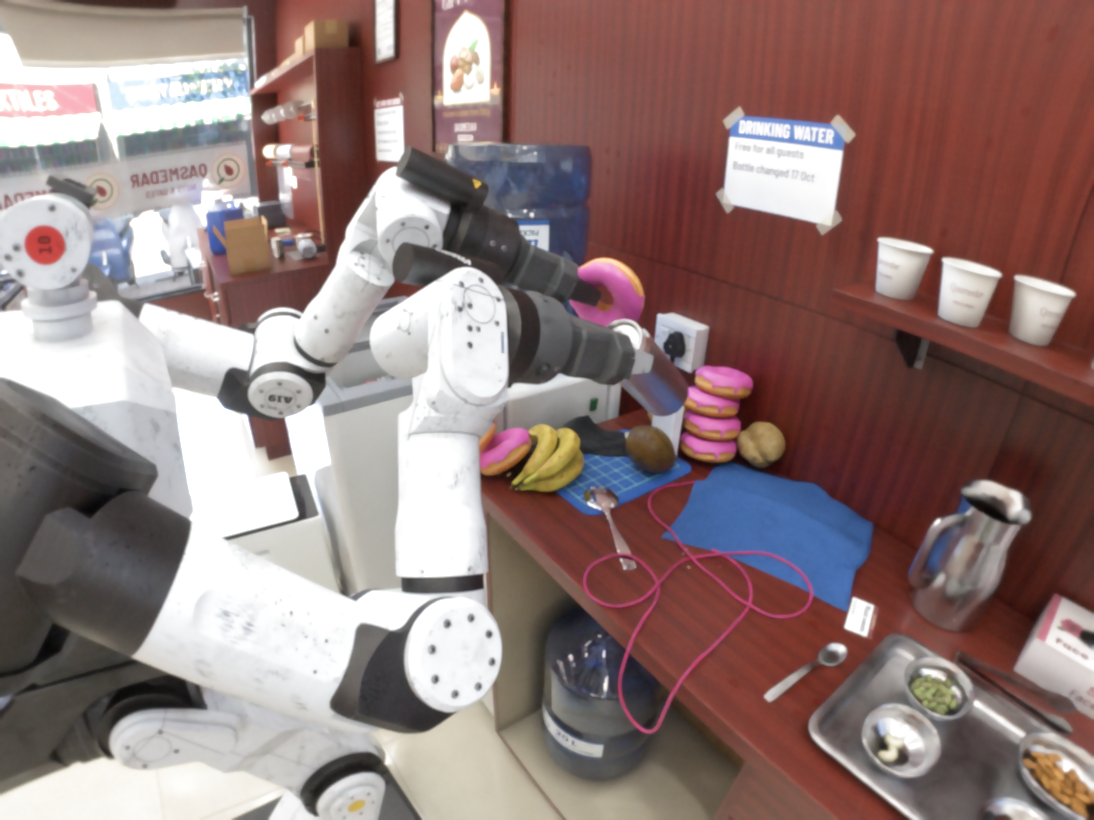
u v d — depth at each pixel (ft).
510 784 4.262
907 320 1.914
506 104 4.403
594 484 3.015
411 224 1.745
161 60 9.571
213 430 9.228
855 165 2.331
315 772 2.303
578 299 2.291
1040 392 1.901
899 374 2.447
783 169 2.648
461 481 1.400
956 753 1.555
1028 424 1.971
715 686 1.907
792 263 2.778
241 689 0.946
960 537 1.972
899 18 1.909
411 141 6.082
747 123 2.729
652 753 4.227
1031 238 1.783
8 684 0.705
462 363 1.361
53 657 0.835
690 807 3.786
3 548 0.670
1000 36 1.642
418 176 1.773
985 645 1.969
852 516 2.770
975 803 1.391
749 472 3.159
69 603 0.742
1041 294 1.609
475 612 1.236
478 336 1.411
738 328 3.188
